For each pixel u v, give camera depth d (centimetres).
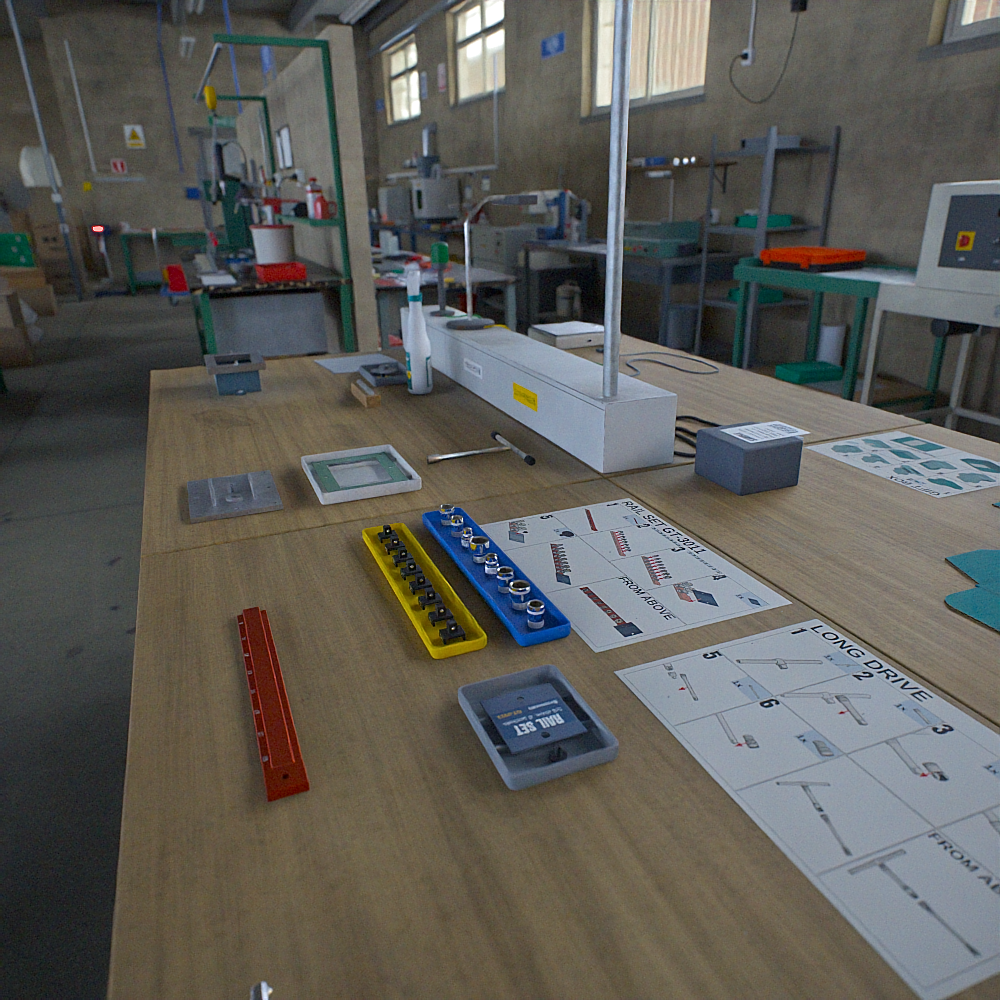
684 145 571.1
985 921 50.4
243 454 142.7
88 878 154.5
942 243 306.5
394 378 190.6
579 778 62.6
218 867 55.5
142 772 64.7
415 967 48.0
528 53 776.2
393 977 47.5
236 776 63.9
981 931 49.8
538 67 761.3
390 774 63.6
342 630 84.5
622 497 118.7
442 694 73.4
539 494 120.7
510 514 113.5
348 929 50.6
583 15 671.9
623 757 64.8
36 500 345.9
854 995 46.1
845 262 396.7
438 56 1008.7
